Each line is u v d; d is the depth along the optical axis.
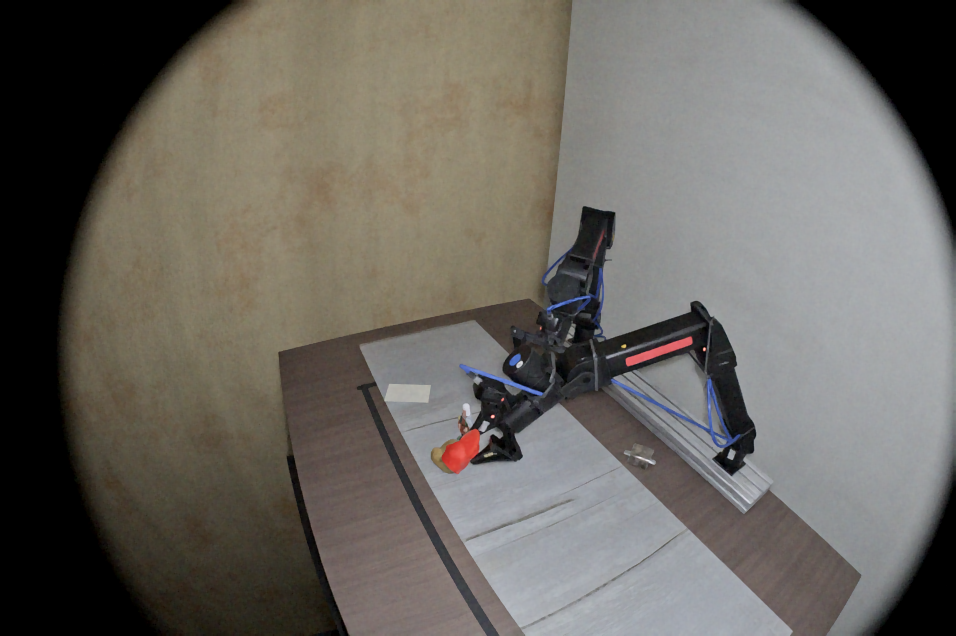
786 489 1.229
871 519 0.887
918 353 0.716
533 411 0.717
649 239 1.592
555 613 0.628
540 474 0.917
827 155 0.831
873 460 0.892
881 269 0.788
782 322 1.159
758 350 1.269
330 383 1.132
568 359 0.702
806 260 1.023
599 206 1.787
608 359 0.677
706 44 1.016
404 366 1.228
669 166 1.390
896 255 0.728
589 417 1.097
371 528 0.752
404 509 0.804
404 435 0.986
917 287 0.684
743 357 1.332
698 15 0.970
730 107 1.065
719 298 1.371
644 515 0.824
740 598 0.627
